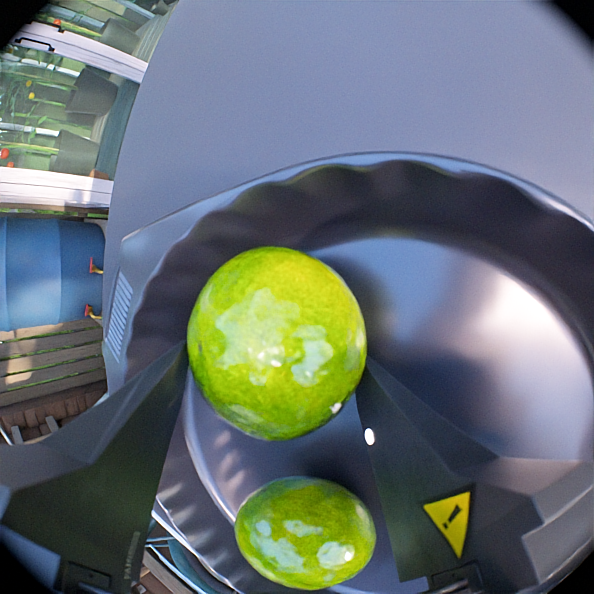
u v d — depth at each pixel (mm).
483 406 88
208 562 129
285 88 123
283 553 73
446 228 87
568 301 67
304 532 77
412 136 97
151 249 107
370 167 63
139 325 124
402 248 100
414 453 59
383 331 106
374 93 102
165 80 176
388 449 71
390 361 106
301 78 118
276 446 137
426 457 55
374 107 103
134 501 50
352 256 110
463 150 88
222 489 167
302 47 115
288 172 73
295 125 122
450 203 68
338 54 106
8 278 722
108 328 139
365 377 89
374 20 94
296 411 67
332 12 103
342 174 71
